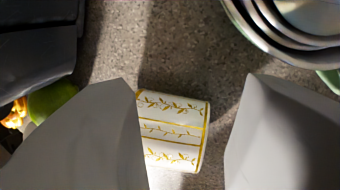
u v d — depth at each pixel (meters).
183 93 0.173
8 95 0.105
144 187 0.057
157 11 0.149
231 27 0.134
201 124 0.119
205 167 0.201
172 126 0.121
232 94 0.156
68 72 0.169
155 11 0.150
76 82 0.219
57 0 0.120
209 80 0.159
